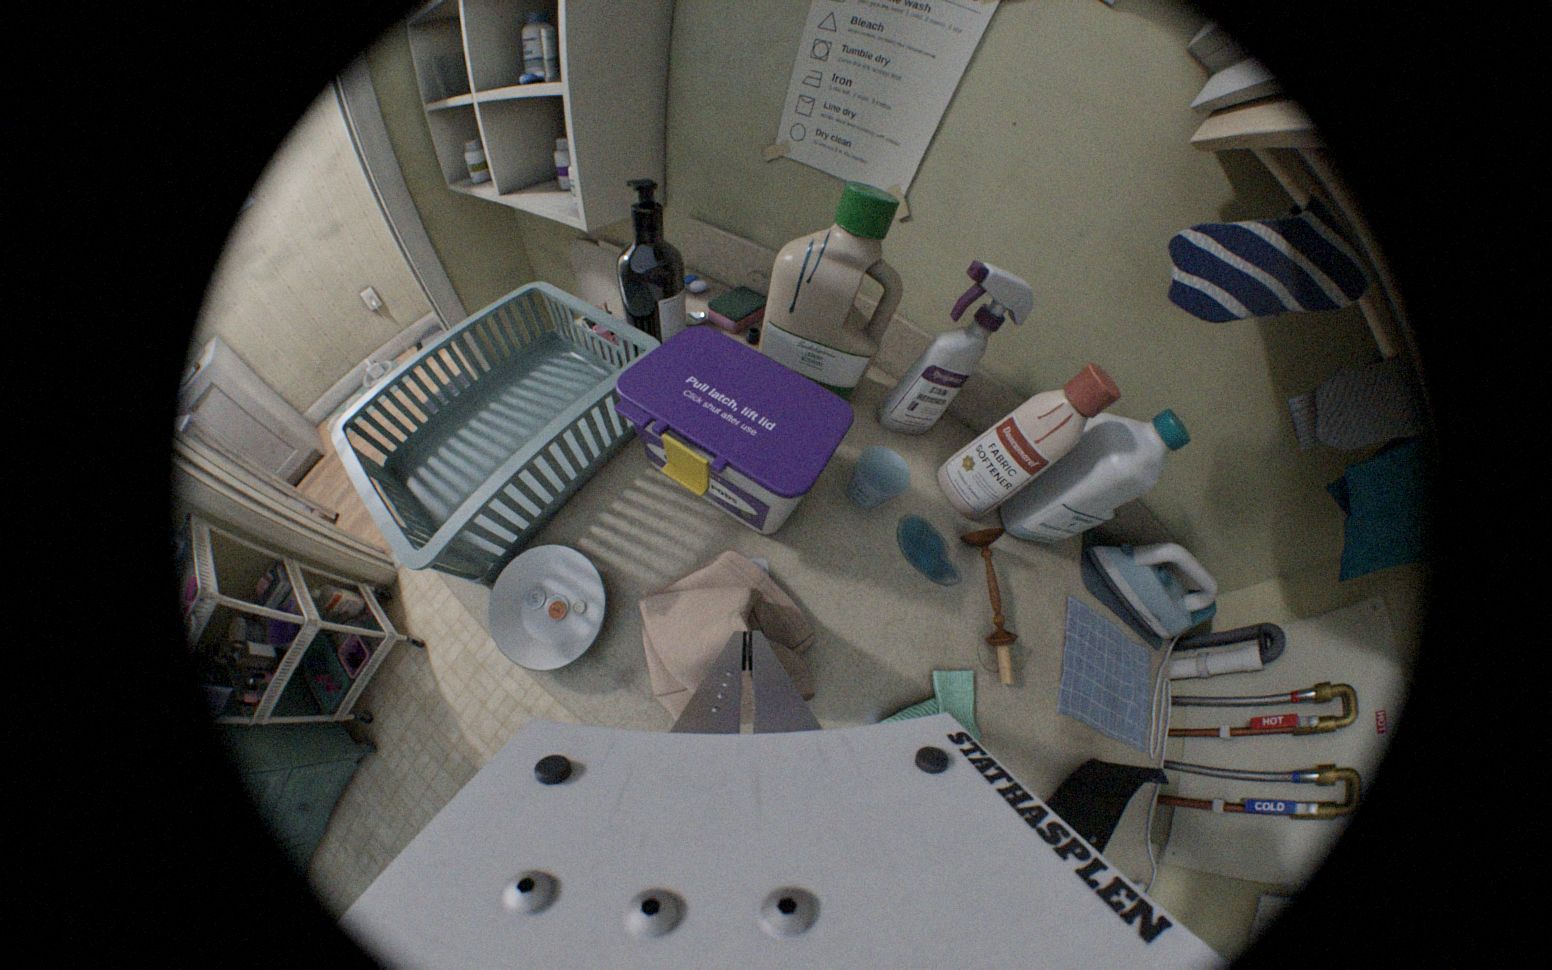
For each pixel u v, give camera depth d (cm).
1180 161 13.8
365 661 55.0
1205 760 28.1
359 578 65.9
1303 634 22.3
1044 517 37.8
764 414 26.1
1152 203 18.5
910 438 47.3
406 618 77.4
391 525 16.1
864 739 5.6
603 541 30.0
